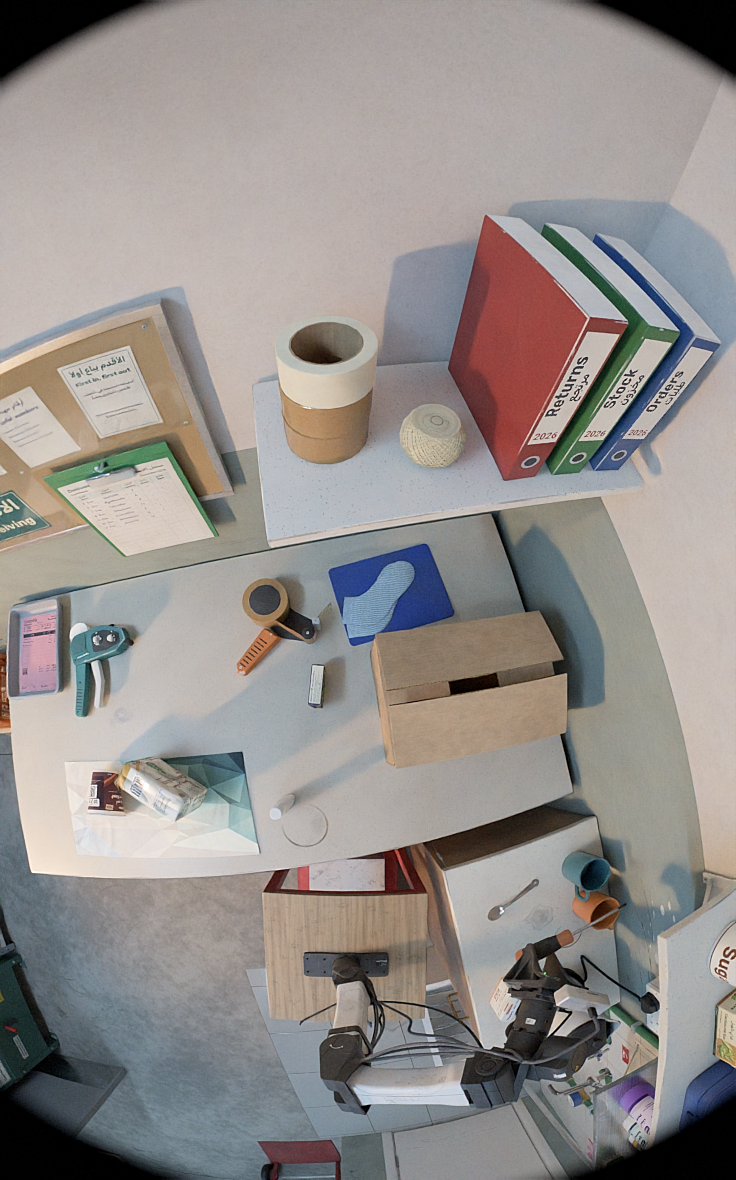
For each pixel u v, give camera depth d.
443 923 0.906
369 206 0.335
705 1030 0.223
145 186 0.249
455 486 0.495
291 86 0.190
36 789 0.789
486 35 0.141
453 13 0.119
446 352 0.568
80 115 0.148
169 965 1.264
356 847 0.812
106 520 0.701
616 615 0.699
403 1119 0.948
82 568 0.895
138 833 0.782
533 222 0.364
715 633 0.466
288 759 0.874
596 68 0.155
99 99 0.141
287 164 0.271
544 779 0.875
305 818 0.830
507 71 0.180
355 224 0.354
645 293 0.301
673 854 0.542
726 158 0.188
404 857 1.131
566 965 0.669
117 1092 0.843
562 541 0.844
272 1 0.097
